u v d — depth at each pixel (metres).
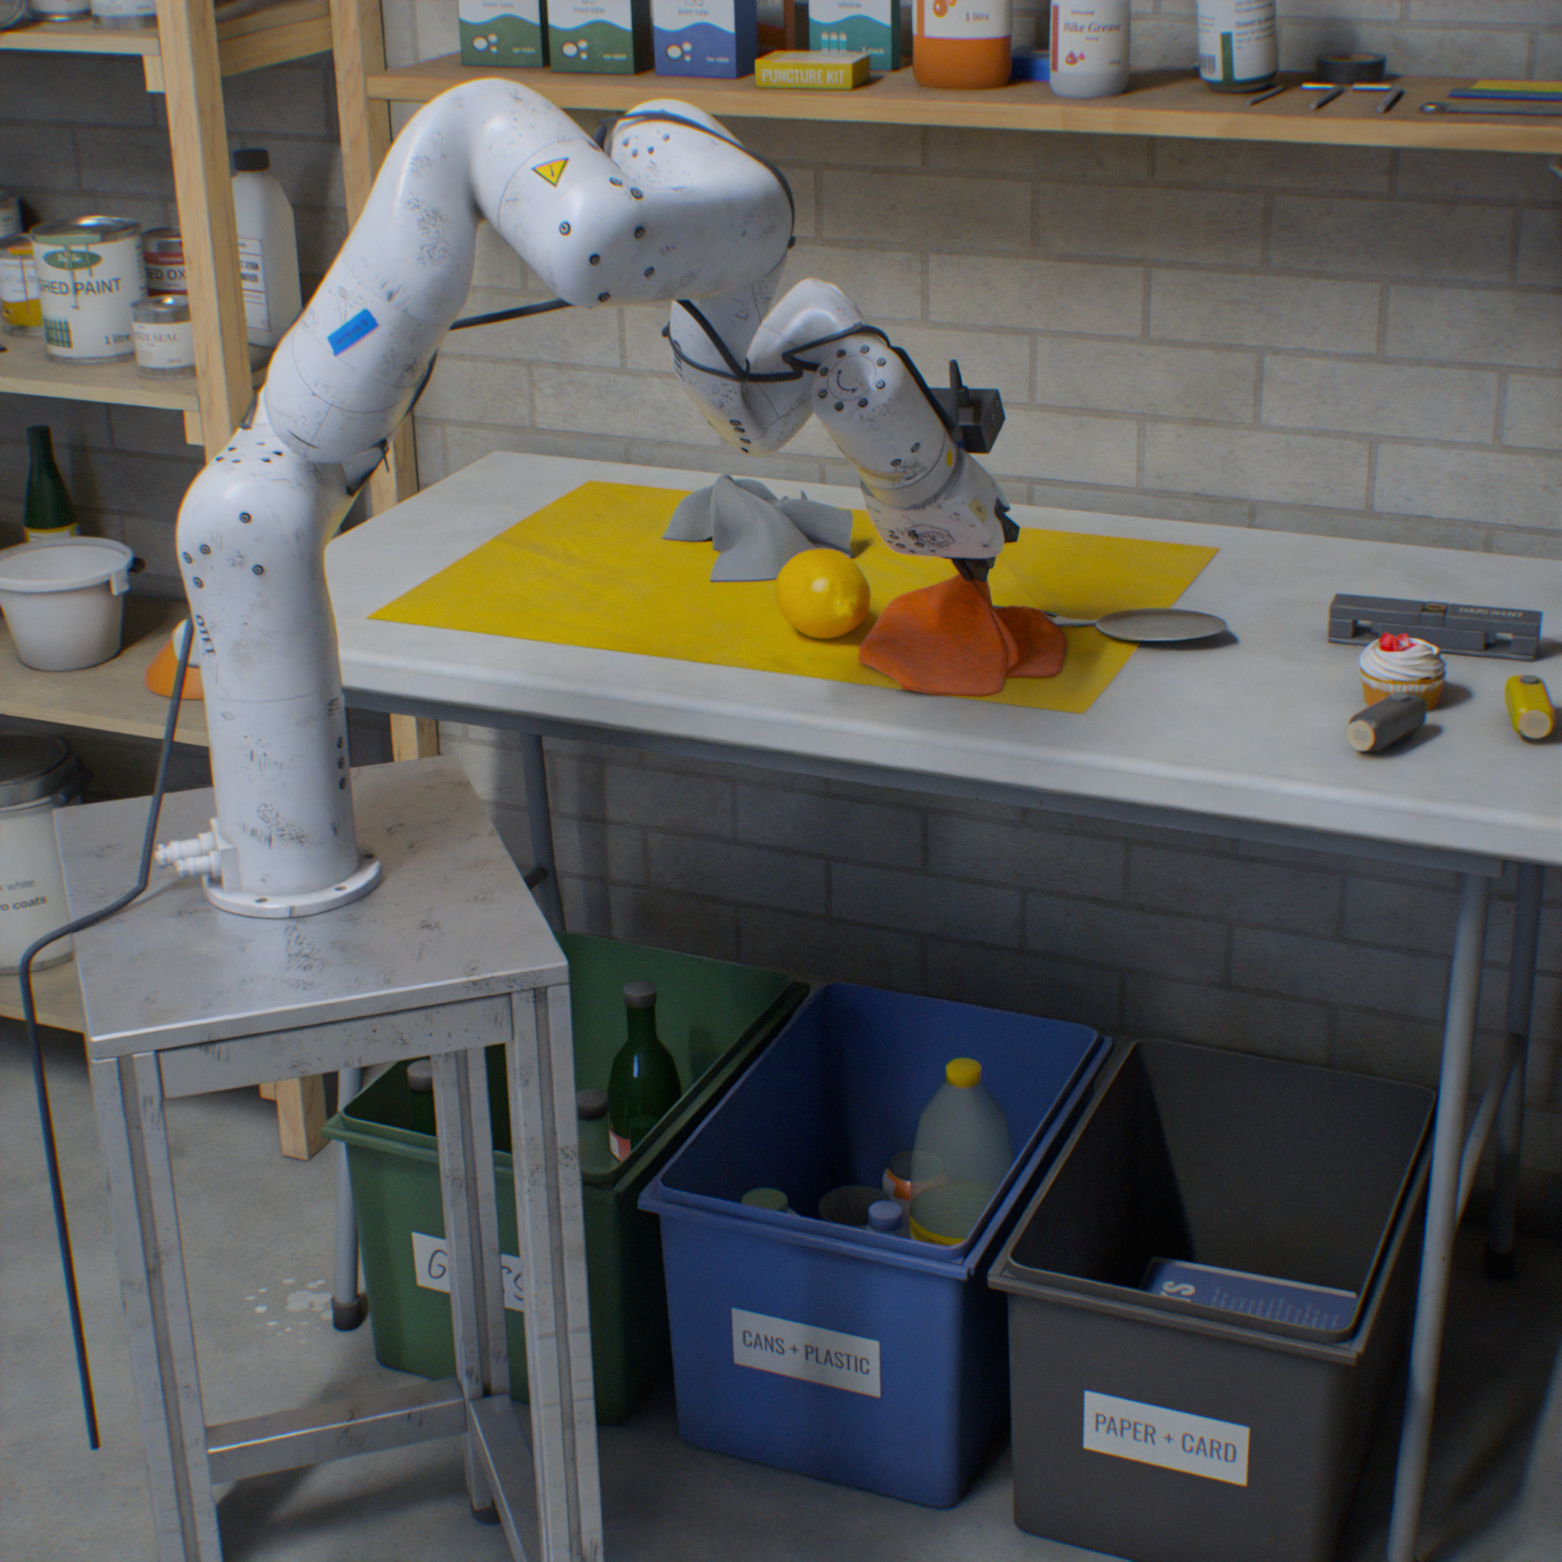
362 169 2.755
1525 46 2.296
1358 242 2.417
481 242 2.787
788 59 2.338
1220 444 2.542
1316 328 2.462
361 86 2.719
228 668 1.774
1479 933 2.061
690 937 3.015
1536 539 2.453
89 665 2.924
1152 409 2.556
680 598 2.364
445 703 2.251
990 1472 2.392
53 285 2.689
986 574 2.200
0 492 3.182
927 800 2.821
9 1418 2.501
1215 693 2.122
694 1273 2.346
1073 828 2.763
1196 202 2.464
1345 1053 2.732
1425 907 2.635
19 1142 2.968
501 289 2.798
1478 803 1.912
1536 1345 2.549
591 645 2.257
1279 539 2.480
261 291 2.732
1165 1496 2.233
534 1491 2.166
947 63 2.306
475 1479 2.315
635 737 2.220
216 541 1.727
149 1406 1.787
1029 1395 2.247
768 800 2.903
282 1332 2.619
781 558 2.413
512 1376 2.492
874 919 2.905
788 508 2.453
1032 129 2.232
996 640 2.193
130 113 2.904
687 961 2.738
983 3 2.279
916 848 2.849
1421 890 2.630
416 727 3.001
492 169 1.677
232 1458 2.234
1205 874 2.720
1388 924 2.659
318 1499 2.380
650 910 3.024
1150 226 2.490
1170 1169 2.589
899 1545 2.303
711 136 1.738
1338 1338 2.105
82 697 2.846
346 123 2.743
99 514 3.133
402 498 2.902
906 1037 2.662
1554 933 2.591
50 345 2.725
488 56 2.502
